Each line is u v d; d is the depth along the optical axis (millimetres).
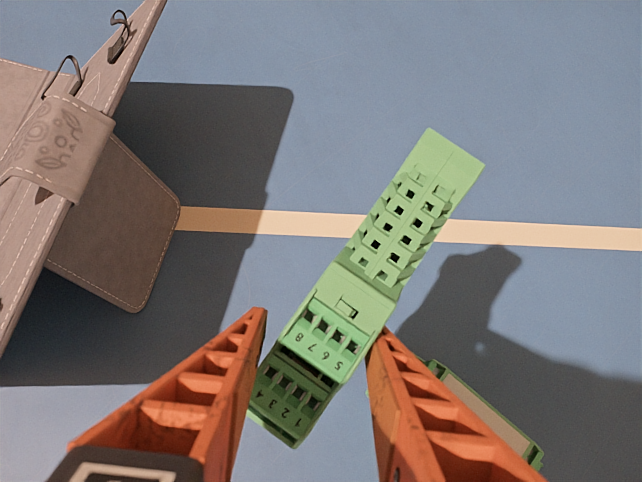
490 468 99
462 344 421
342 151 471
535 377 417
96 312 402
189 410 97
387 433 117
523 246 455
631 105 519
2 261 324
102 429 86
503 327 429
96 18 495
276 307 417
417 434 98
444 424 114
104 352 393
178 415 97
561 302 441
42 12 491
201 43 496
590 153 495
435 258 444
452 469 99
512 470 92
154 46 490
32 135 265
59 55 477
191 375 113
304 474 377
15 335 391
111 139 354
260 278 424
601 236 466
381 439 123
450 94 503
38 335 393
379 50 513
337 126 479
